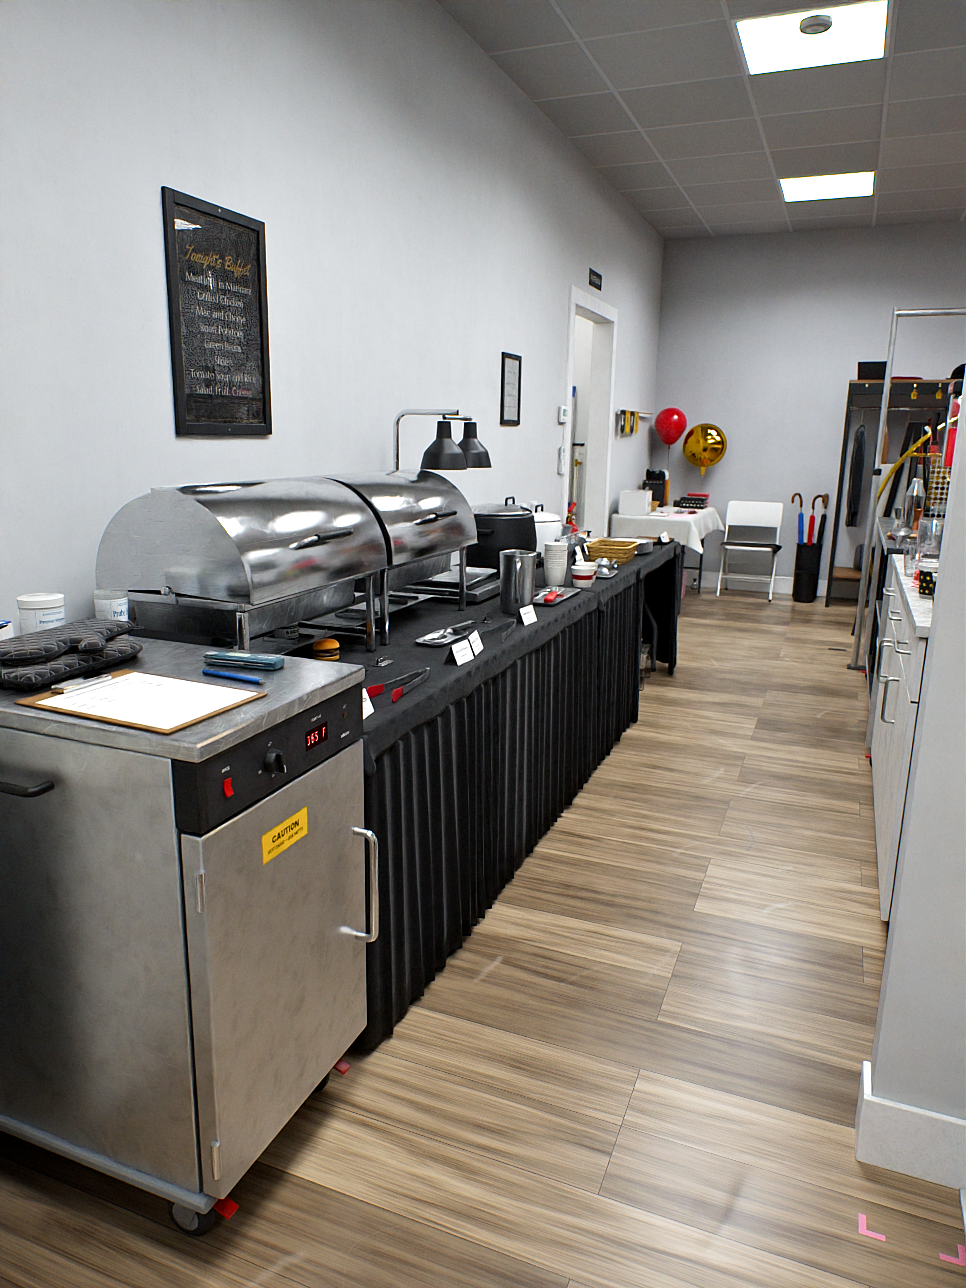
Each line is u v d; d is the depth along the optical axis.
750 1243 1.530
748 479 7.787
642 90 4.326
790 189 5.976
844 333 7.273
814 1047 2.023
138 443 2.248
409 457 3.639
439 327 3.773
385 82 3.169
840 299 7.234
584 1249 1.514
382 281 3.292
